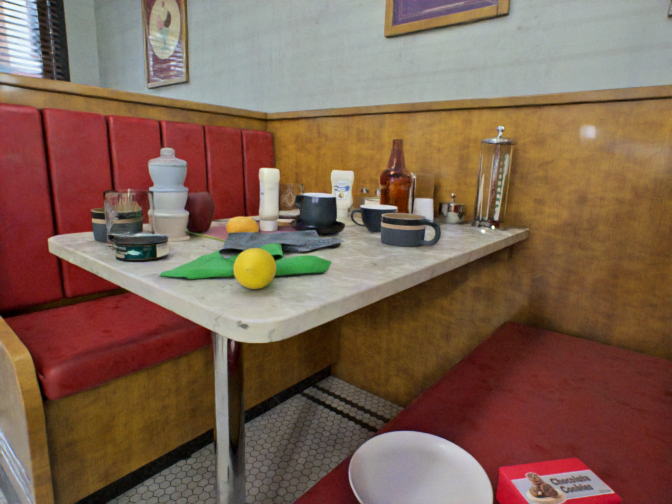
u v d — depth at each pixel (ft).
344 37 5.084
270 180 3.063
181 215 2.727
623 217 3.456
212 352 2.645
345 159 5.247
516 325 3.968
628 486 1.957
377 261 2.370
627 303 3.516
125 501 3.599
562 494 1.688
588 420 2.470
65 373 2.885
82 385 2.976
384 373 5.292
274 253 2.134
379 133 4.879
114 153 4.304
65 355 3.049
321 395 5.395
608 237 3.544
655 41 3.226
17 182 3.673
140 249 2.138
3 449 3.370
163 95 7.892
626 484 1.969
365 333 5.407
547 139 3.749
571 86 3.624
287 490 3.790
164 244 2.239
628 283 3.493
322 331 5.365
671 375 3.065
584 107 3.533
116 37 8.790
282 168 5.991
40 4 8.422
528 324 4.069
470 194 4.277
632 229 3.427
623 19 3.334
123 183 4.390
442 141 4.395
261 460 4.164
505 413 2.517
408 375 5.060
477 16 3.984
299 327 1.532
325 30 5.254
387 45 4.724
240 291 1.737
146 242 2.192
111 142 4.285
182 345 3.580
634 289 3.472
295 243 2.585
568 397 2.718
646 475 2.033
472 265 4.362
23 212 3.726
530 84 3.831
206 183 5.190
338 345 5.696
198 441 4.249
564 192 3.717
